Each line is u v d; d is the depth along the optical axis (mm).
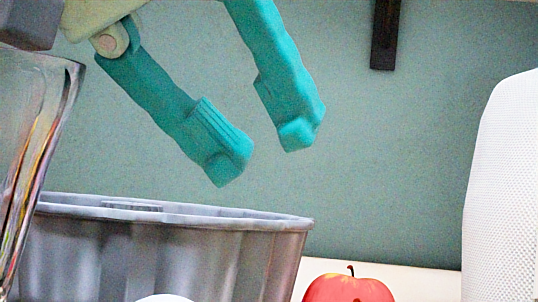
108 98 1004
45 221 678
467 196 805
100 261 683
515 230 739
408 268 970
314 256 987
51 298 683
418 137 987
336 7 995
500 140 776
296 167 993
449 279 968
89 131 1005
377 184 988
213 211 907
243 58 998
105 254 681
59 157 1006
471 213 787
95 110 1005
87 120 1005
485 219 766
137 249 676
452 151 985
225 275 703
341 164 991
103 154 1003
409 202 986
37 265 684
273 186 994
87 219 675
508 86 790
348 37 993
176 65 1002
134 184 1001
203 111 568
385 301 768
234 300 718
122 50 547
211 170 565
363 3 993
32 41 473
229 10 523
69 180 1005
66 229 676
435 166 986
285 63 530
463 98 986
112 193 1002
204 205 916
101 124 1004
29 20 470
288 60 531
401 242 986
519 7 985
